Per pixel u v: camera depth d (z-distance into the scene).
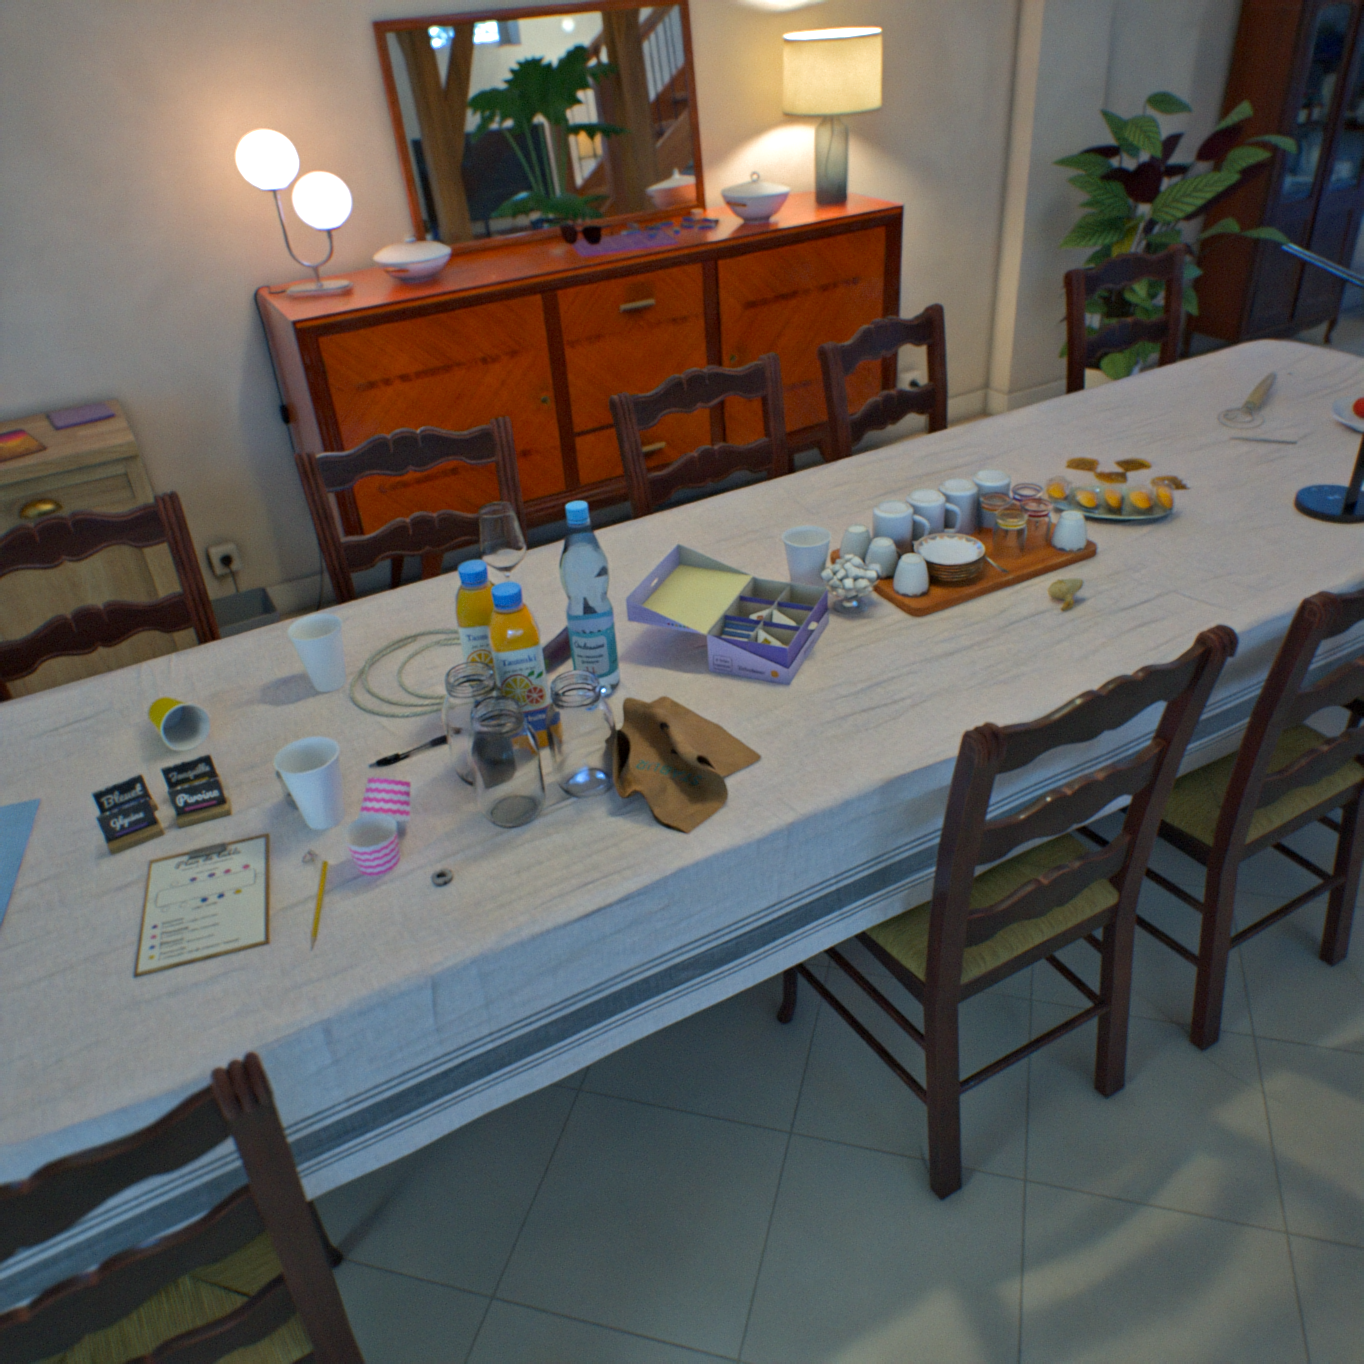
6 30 2.779
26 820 1.660
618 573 2.205
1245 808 1.845
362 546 2.446
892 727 1.713
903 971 1.756
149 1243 1.086
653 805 1.558
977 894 1.836
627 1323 1.752
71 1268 1.275
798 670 1.873
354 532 3.296
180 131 3.047
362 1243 1.890
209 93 3.041
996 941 1.746
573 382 3.439
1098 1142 1.959
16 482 2.858
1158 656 1.796
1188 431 2.628
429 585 2.166
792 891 1.606
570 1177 1.968
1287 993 2.201
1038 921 1.775
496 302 3.226
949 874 1.530
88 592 3.069
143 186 3.063
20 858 1.587
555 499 3.580
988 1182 1.910
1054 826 1.583
